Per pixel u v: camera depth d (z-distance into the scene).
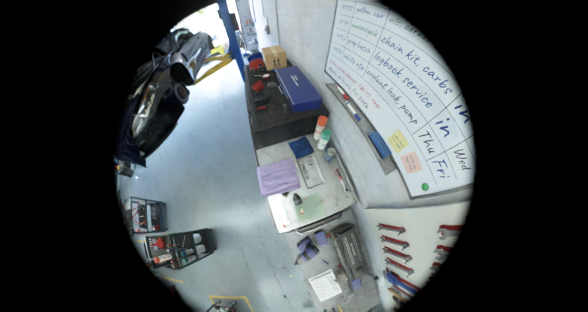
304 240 0.760
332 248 0.770
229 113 2.482
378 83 0.338
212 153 2.085
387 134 0.395
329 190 0.789
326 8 0.314
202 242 1.345
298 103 0.684
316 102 0.717
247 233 1.567
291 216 0.727
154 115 0.716
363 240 0.820
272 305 1.078
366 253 0.731
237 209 1.705
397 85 0.268
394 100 0.306
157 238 0.733
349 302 0.547
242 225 1.612
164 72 0.679
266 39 1.870
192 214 1.626
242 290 1.170
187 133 2.316
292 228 0.697
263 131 0.734
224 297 1.064
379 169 0.515
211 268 1.280
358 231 0.811
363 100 0.455
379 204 0.565
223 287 1.154
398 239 0.397
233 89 2.869
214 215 1.649
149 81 0.562
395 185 0.428
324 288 0.631
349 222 0.845
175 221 1.538
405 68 0.210
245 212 1.691
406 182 0.352
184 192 1.772
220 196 1.776
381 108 0.378
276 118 0.742
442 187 0.200
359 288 0.601
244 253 1.441
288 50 1.064
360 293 0.577
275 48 0.908
